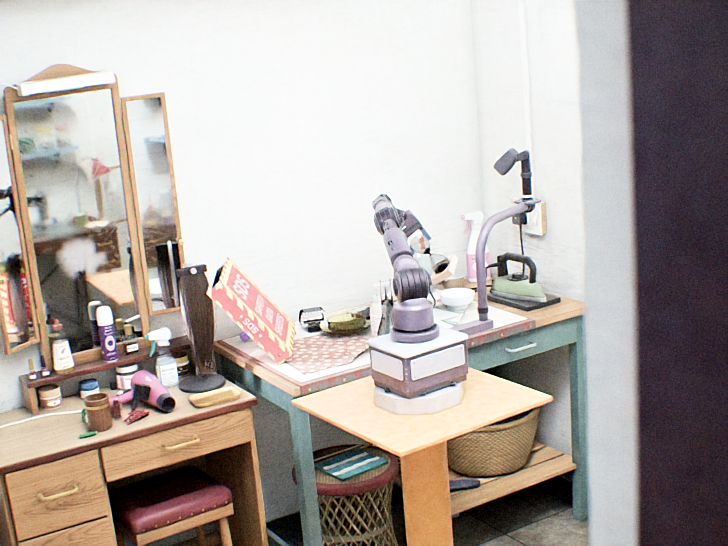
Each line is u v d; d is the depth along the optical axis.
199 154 3.652
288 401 3.349
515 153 3.240
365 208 4.017
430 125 4.097
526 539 3.954
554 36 3.745
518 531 4.016
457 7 4.067
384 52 3.943
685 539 0.562
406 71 4.004
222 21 3.609
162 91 3.548
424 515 3.091
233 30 3.635
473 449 3.890
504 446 3.885
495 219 3.099
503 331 3.638
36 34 3.306
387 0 3.912
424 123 4.082
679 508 0.561
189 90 3.594
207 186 3.687
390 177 4.048
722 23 0.477
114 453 3.209
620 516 0.665
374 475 3.627
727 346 0.513
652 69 0.518
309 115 3.835
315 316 3.936
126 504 3.459
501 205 4.184
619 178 0.610
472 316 3.782
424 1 3.990
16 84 3.228
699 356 0.530
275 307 3.646
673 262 0.532
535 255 4.074
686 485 0.554
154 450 3.274
